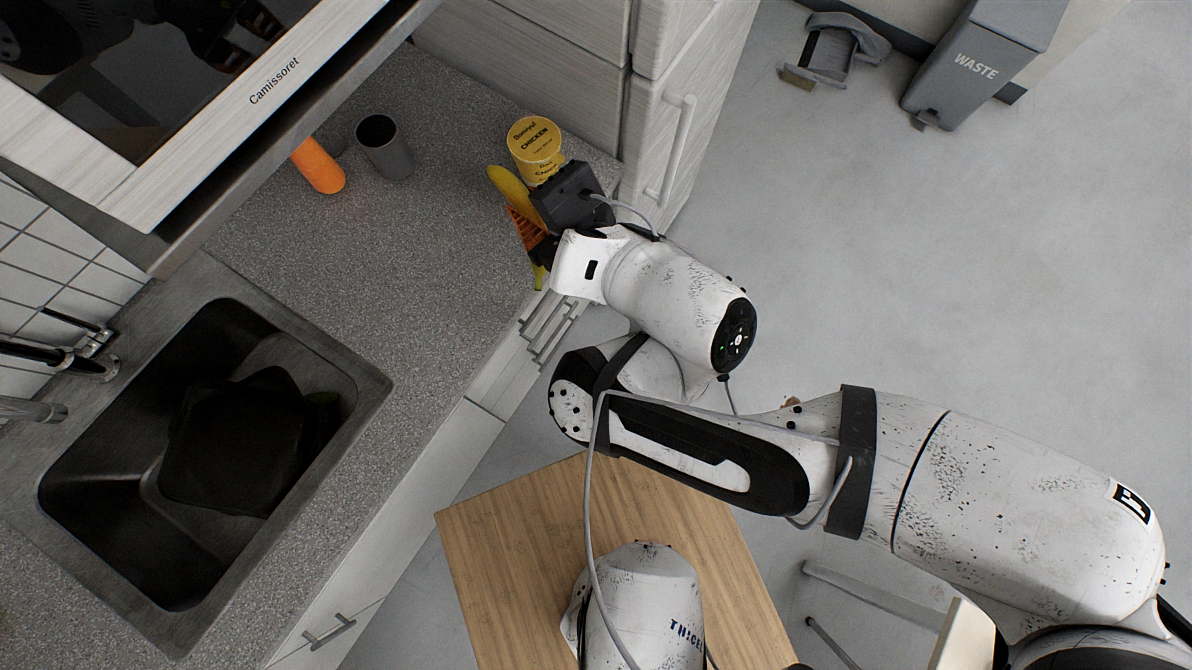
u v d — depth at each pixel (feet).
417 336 2.836
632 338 1.592
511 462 5.420
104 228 1.488
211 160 1.477
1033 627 0.895
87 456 2.721
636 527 2.573
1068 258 6.363
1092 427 5.723
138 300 2.851
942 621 3.160
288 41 1.485
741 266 6.195
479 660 2.377
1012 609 0.920
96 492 2.815
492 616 2.434
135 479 3.042
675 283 1.432
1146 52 7.427
